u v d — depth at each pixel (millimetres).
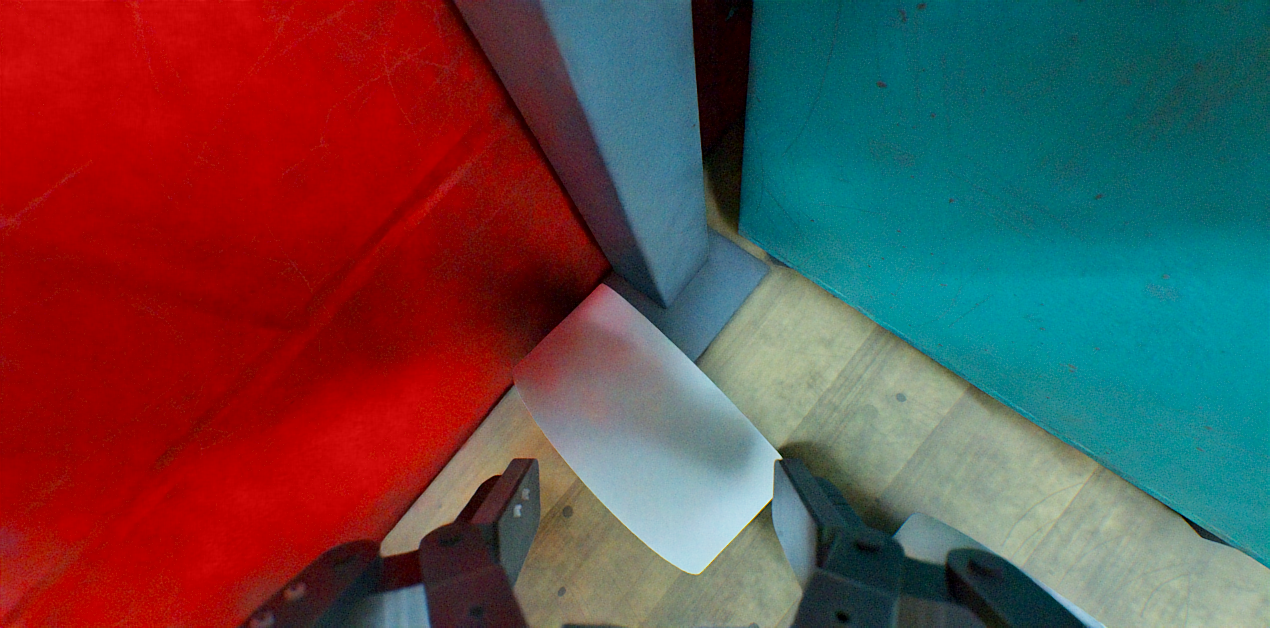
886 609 72
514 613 72
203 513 158
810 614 71
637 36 108
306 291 137
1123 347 131
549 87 114
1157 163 89
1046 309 138
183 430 134
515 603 74
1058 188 105
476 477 264
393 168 135
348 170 125
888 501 225
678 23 117
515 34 103
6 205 84
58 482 118
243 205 111
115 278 101
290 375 150
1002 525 215
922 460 228
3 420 102
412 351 190
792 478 125
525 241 205
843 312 253
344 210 131
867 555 92
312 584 87
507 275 210
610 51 105
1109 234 106
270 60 99
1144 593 201
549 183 194
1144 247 104
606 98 113
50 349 101
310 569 91
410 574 96
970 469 223
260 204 113
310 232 127
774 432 243
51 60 78
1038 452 220
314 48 103
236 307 124
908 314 193
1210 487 157
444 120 138
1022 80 92
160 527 148
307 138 112
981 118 103
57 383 105
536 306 247
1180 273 103
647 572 236
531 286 231
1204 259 98
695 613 227
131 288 104
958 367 201
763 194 193
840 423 238
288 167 113
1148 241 102
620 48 106
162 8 84
